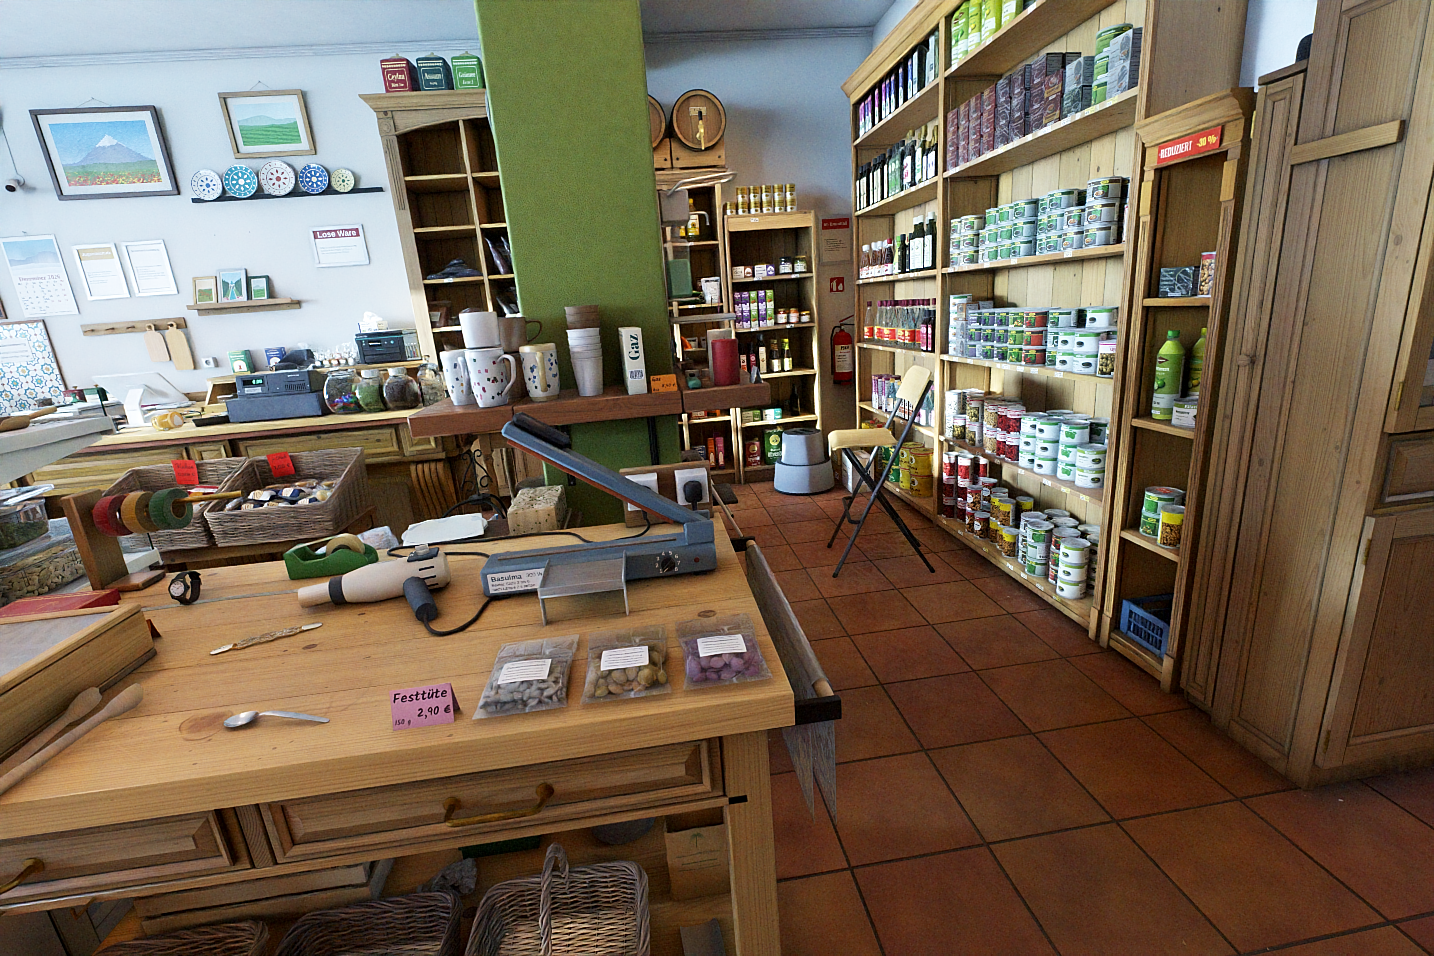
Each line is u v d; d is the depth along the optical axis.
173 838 0.723
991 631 2.391
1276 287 1.499
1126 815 1.528
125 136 3.928
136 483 2.672
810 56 4.337
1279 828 1.458
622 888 1.140
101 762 0.719
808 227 4.280
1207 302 1.691
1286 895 1.301
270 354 4.288
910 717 1.945
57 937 1.193
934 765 1.744
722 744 0.794
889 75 3.527
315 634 0.993
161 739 0.754
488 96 1.400
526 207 1.462
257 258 4.218
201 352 4.317
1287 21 1.684
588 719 0.733
